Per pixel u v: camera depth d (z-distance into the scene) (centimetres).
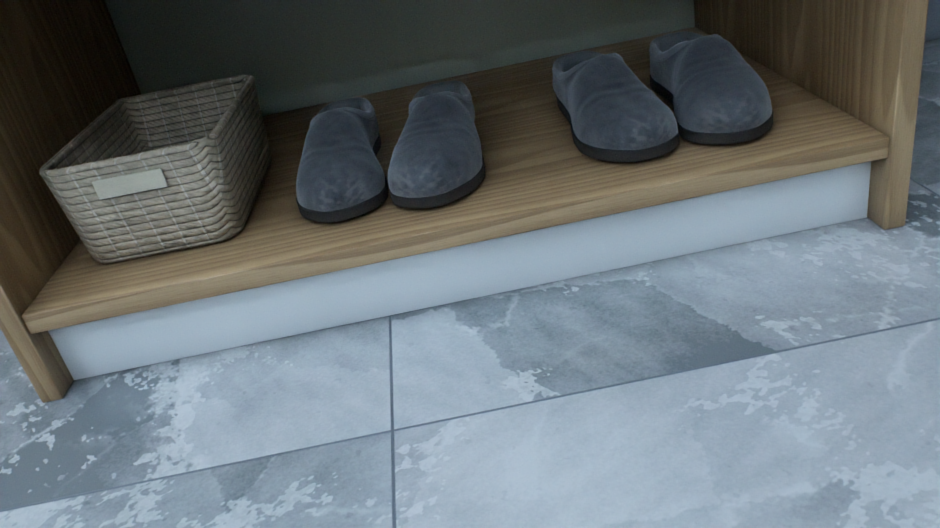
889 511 50.5
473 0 117.2
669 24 121.7
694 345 69.1
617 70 86.0
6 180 78.0
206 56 117.4
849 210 82.0
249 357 80.6
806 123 81.7
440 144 80.4
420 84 121.7
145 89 118.9
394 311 82.6
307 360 78.2
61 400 80.0
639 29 121.6
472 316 79.8
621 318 74.7
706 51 85.7
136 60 116.7
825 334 67.2
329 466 64.0
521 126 96.7
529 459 60.5
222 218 80.6
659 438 60.0
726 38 110.6
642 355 69.2
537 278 82.3
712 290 76.0
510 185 81.6
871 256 76.2
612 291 79.1
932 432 55.6
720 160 77.7
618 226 80.3
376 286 81.0
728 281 76.9
